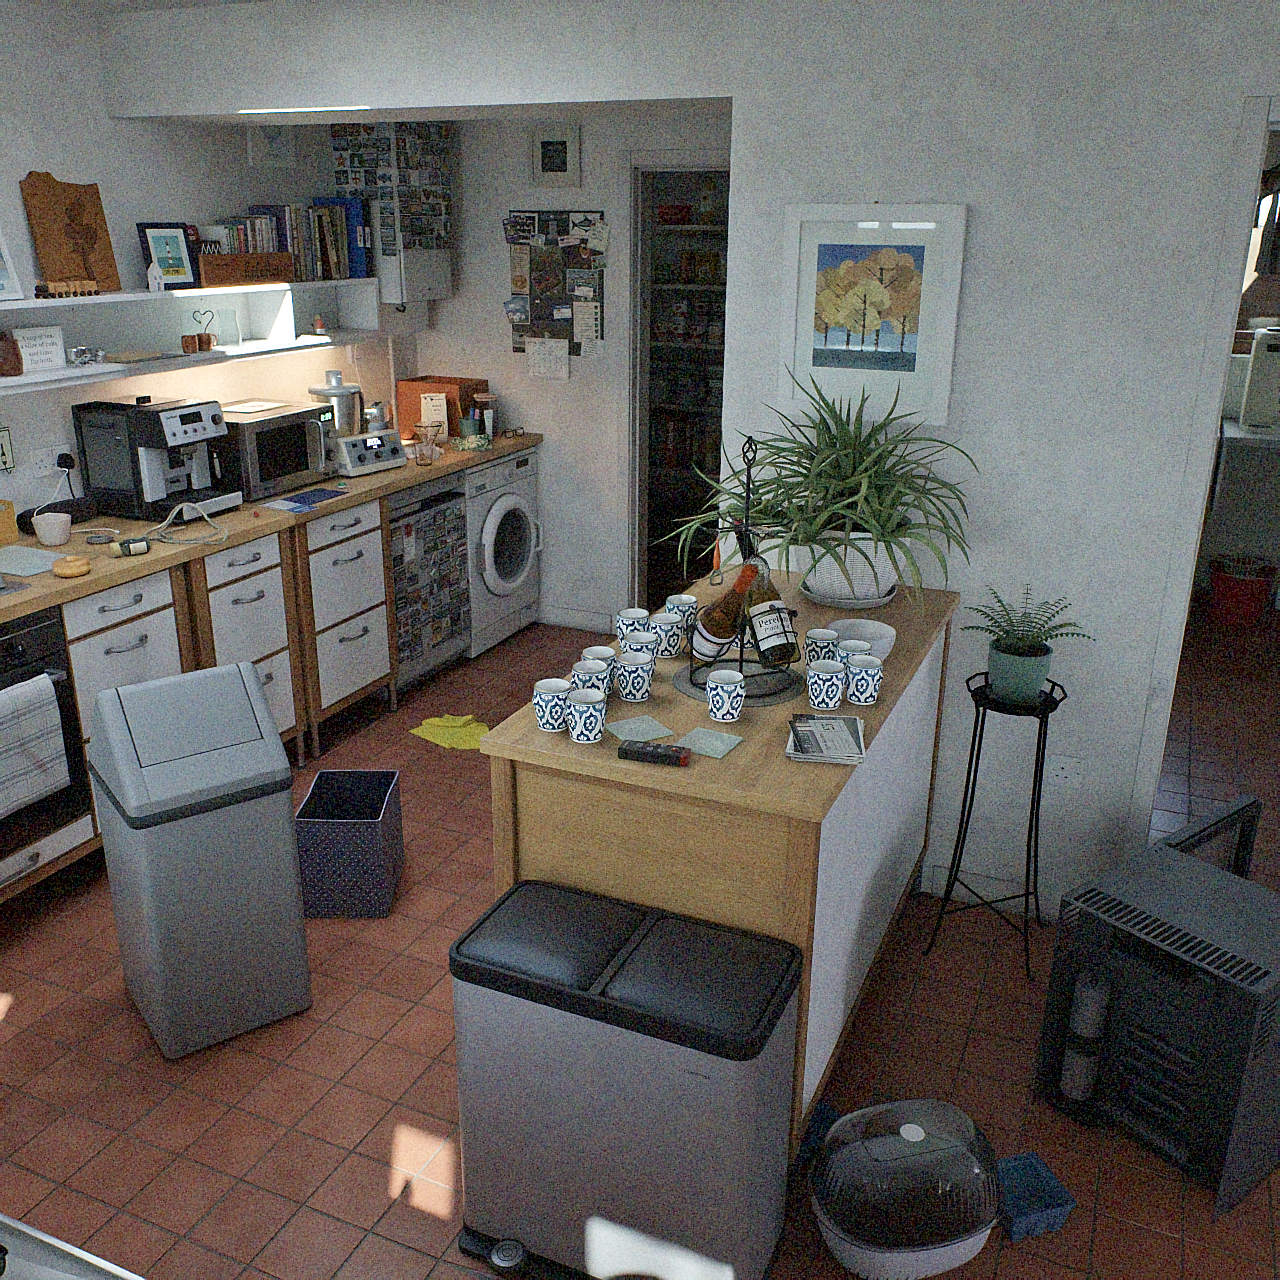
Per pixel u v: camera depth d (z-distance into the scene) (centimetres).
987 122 275.2
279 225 431.9
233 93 355.4
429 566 471.3
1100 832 314.9
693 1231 199.2
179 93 363.2
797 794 200.4
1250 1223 228.9
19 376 338.8
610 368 511.2
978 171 279.1
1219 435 544.8
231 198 429.7
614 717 230.7
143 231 380.2
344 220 458.2
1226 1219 229.8
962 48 272.7
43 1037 278.3
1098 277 275.5
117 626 328.2
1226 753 431.7
